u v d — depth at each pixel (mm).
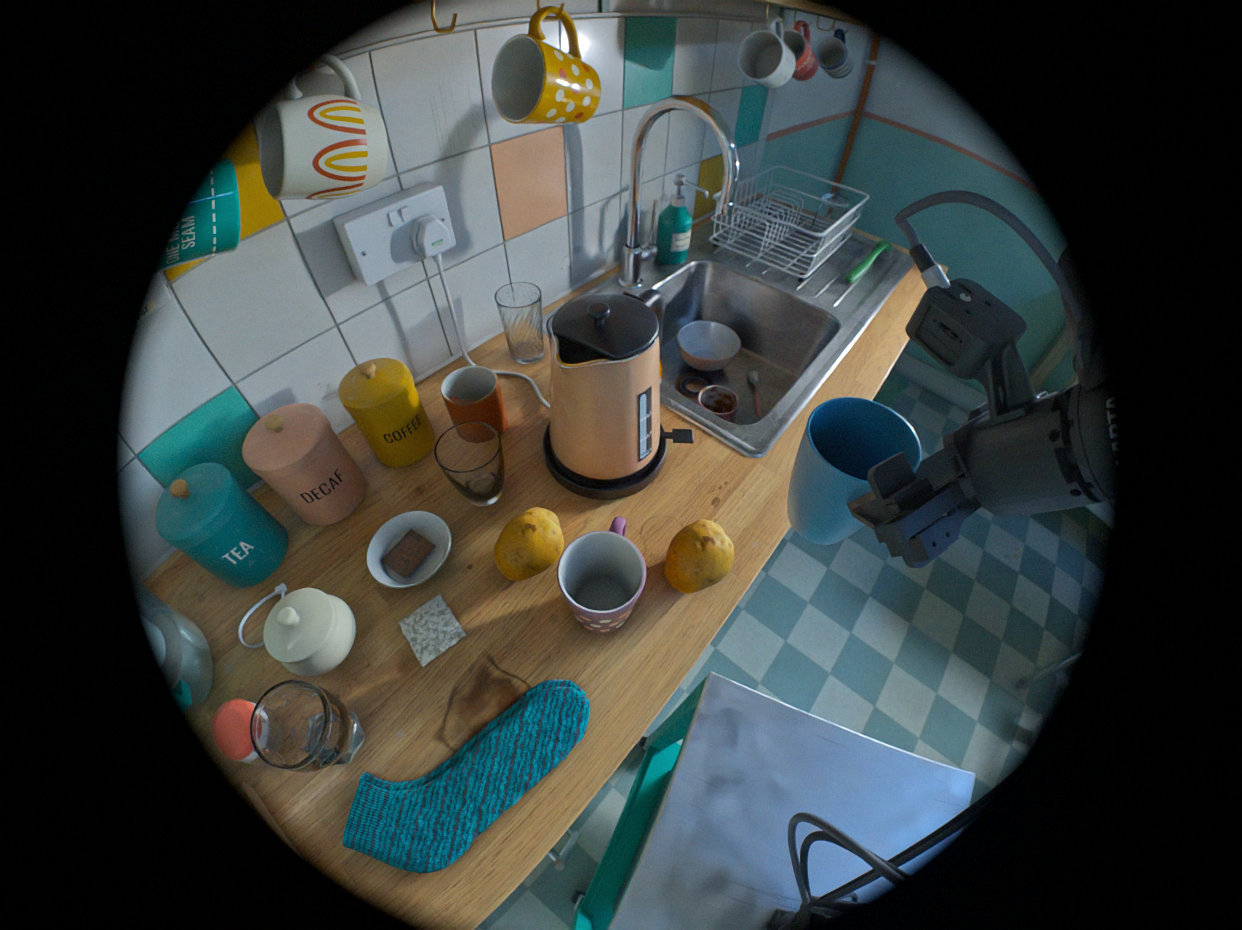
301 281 497
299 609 409
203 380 459
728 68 874
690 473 620
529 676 452
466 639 473
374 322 608
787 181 1453
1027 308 1599
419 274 623
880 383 753
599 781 394
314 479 492
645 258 887
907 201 1698
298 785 370
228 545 438
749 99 1000
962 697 1236
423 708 427
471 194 614
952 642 1347
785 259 1027
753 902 348
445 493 589
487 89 536
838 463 387
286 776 373
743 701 465
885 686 1268
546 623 487
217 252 275
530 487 599
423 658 454
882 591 1462
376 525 556
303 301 512
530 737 402
